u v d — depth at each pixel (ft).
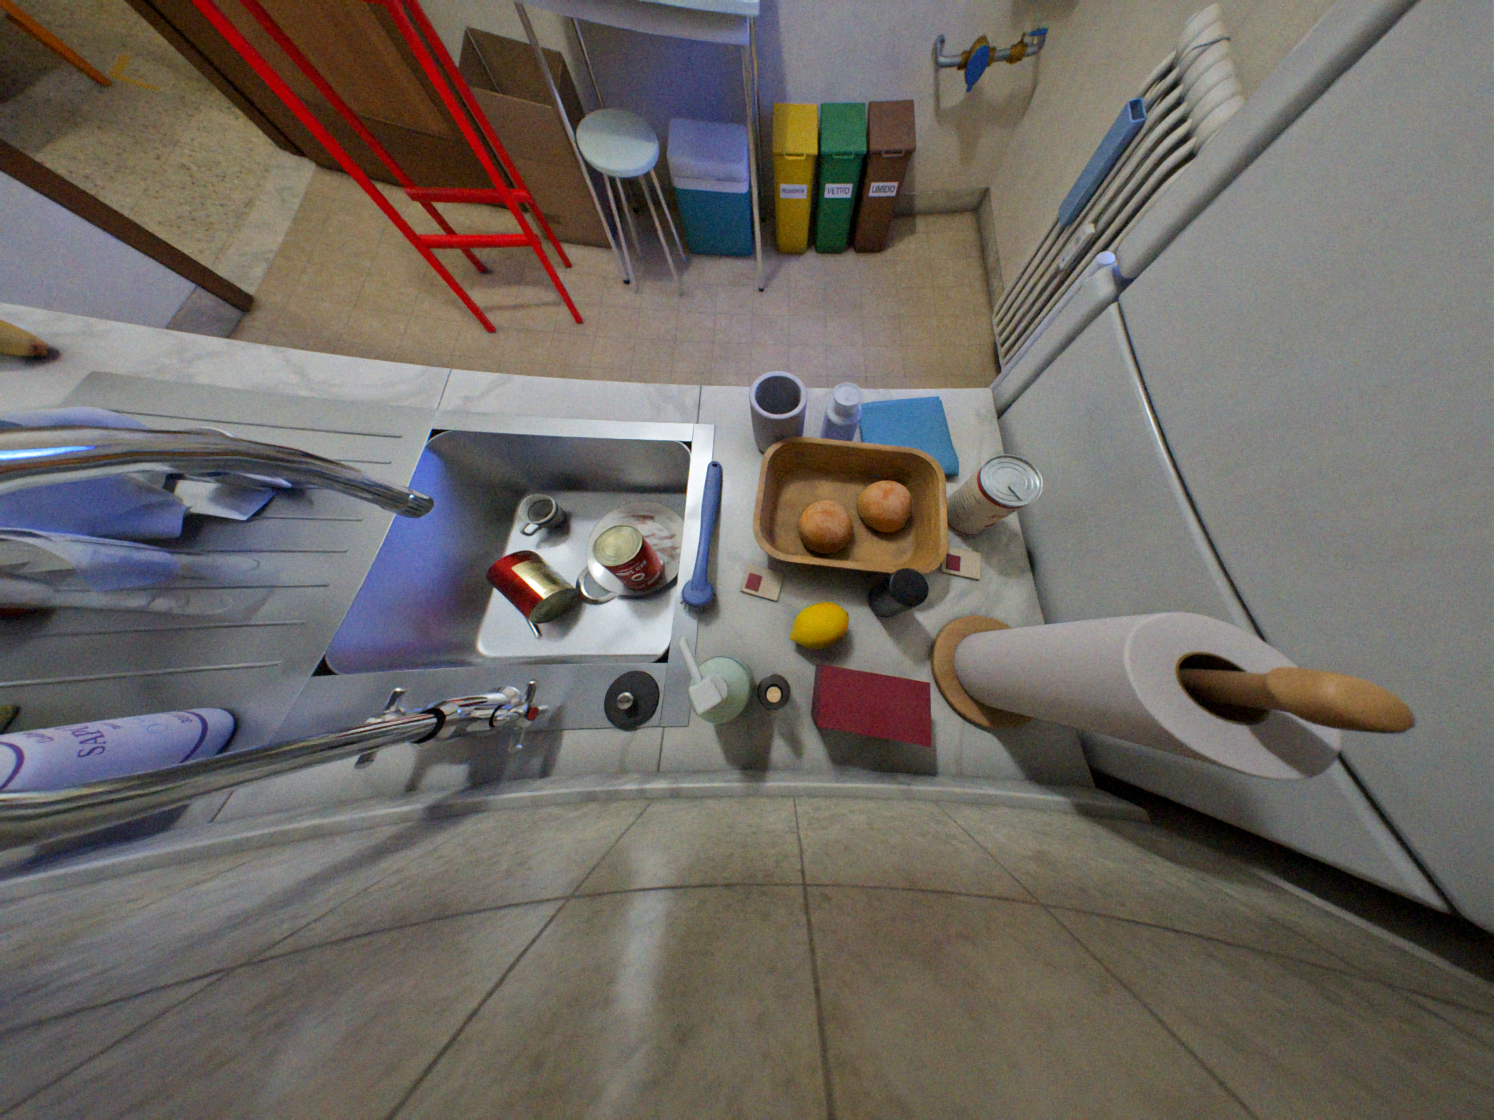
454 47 5.874
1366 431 0.925
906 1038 0.528
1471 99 0.917
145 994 0.770
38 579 1.615
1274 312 1.064
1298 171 1.084
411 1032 0.584
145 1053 0.663
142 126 6.680
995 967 0.639
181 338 2.004
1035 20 5.547
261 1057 0.607
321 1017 0.638
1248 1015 0.661
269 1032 0.638
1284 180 1.102
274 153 6.756
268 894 0.976
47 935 1.017
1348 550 0.933
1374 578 0.908
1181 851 1.118
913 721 1.264
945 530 1.544
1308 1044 0.644
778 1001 0.560
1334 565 0.947
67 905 1.129
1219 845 1.272
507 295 6.188
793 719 1.480
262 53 5.896
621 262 6.113
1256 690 0.735
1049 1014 0.585
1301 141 1.094
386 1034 0.590
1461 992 0.838
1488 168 0.882
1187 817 1.457
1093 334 1.516
